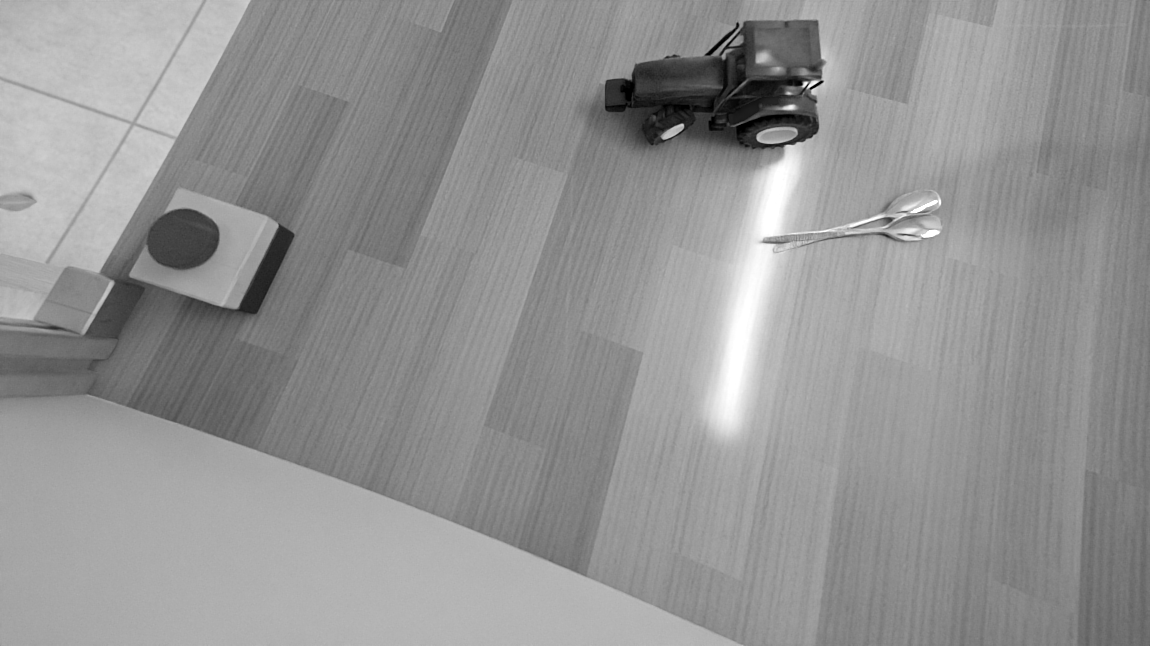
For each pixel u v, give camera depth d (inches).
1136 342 18.41
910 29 21.13
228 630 8.33
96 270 47.80
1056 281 18.85
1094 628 16.52
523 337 18.23
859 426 17.68
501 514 16.95
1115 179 19.72
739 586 16.58
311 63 20.67
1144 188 19.65
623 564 16.67
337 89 20.42
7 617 7.29
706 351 18.17
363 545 12.86
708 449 17.45
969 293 18.73
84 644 7.22
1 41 52.88
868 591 16.61
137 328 18.26
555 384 17.87
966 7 21.34
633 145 19.96
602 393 17.81
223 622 8.47
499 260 18.87
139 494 11.80
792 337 18.31
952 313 18.56
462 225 19.17
